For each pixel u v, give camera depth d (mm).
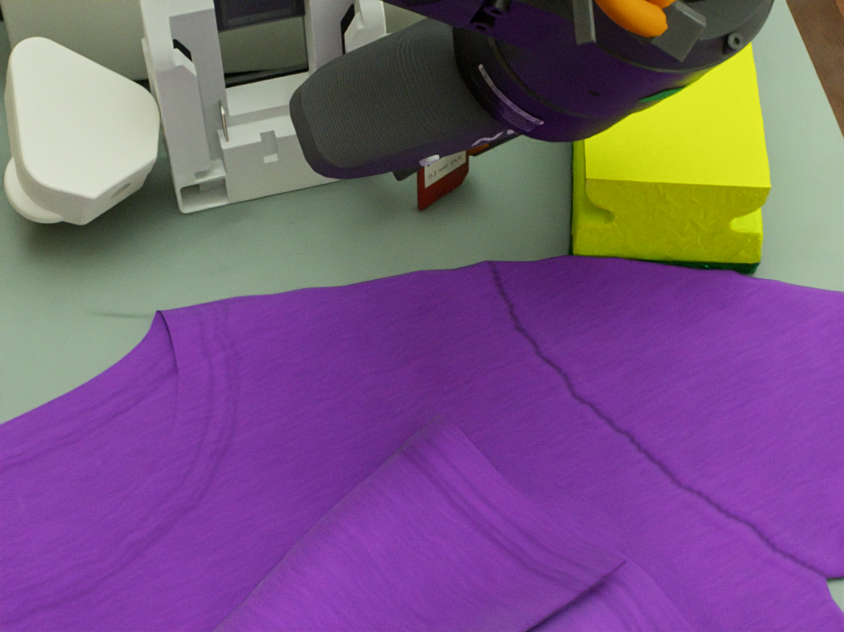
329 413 467
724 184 473
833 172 541
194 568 430
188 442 461
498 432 461
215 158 531
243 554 433
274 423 465
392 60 394
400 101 393
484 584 418
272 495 447
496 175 544
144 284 512
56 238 528
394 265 514
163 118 500
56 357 490
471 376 476
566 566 419
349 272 513
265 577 417
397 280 506
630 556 427
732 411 464
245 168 527
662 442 457
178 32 487
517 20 327
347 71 396
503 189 539
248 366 482
